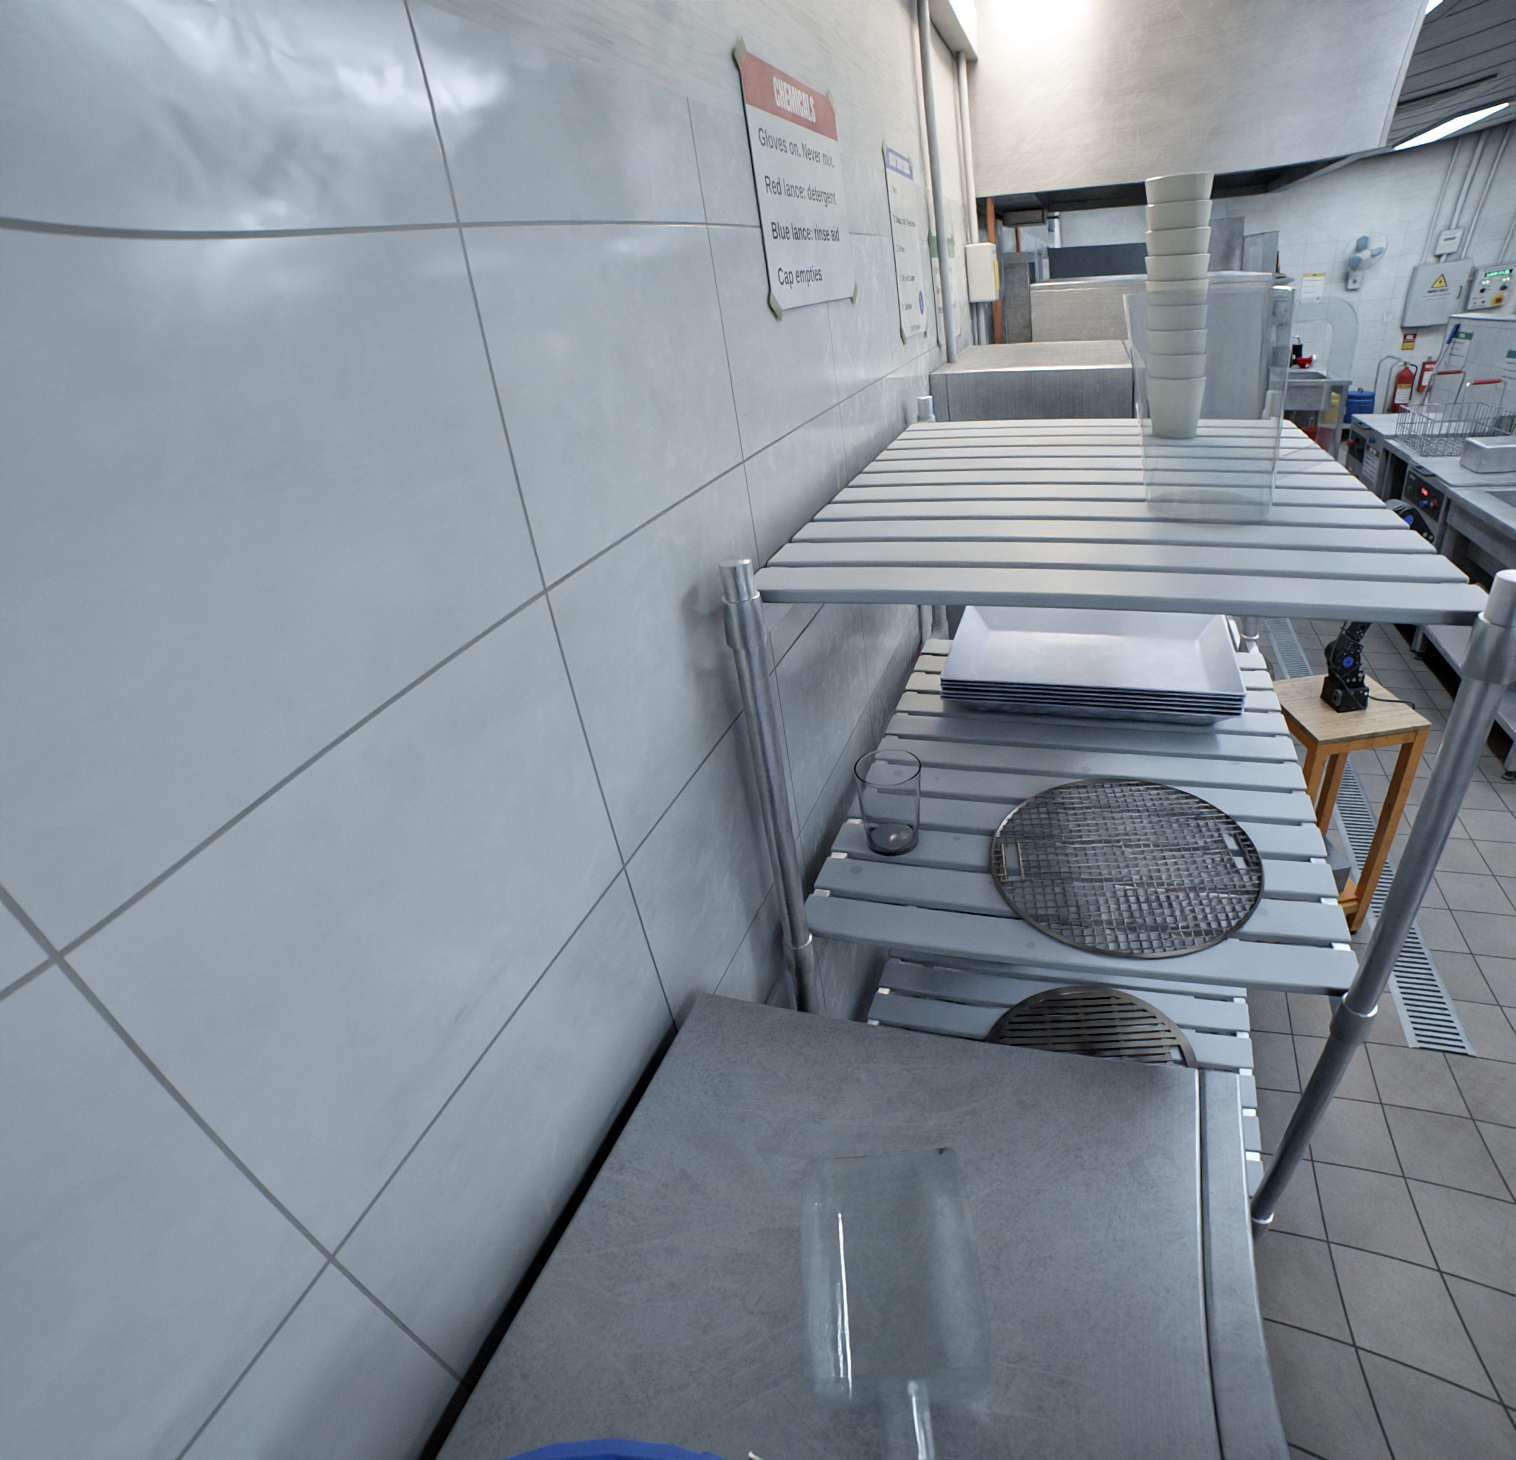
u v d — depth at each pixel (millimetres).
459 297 361
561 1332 397
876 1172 467
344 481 314
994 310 1959
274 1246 287
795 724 849
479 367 381
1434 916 2225
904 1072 531
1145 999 1082
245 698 279
